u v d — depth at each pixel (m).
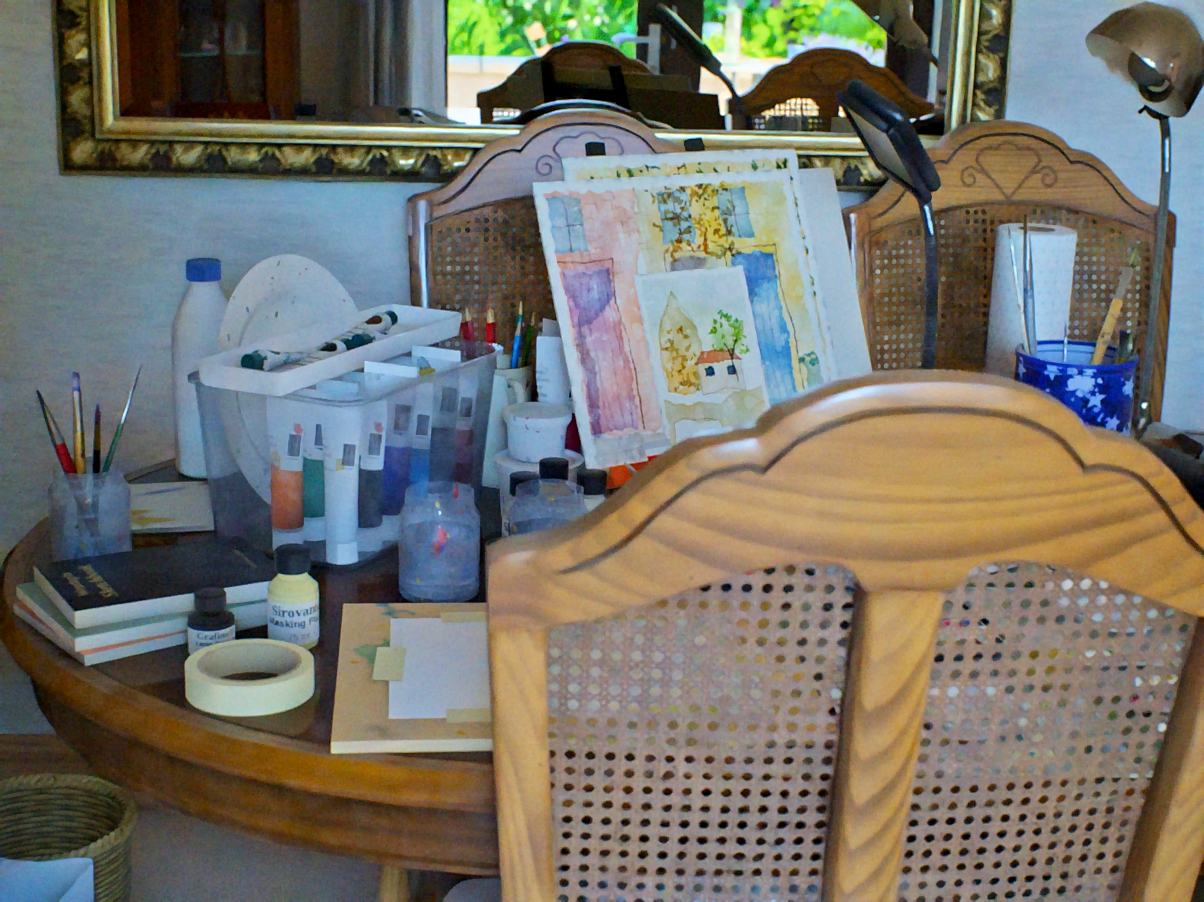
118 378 2.688
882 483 1.041
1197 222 2.734
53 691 1.489
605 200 1.942
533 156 2.511
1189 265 2.750
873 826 1.150
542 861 1.165
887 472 1.038
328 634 1.587
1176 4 2.647
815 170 2.119
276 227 2.645
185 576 1.606
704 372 1.977
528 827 1.152
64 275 2.643
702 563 1.061
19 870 2.119
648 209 1.971
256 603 1.592
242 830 1.423
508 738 1.122
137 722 1.420
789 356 2.047
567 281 1.899
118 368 2.684
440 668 1.496
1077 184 2.572
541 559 1.066
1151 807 1.224
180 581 1.593
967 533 1.061
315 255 2.659
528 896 1.175
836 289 2.110
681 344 1.966
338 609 1.646
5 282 2.640
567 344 1.887
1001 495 1.052
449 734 1.375
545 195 1.901
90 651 1.508
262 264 1.831
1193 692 1.174
